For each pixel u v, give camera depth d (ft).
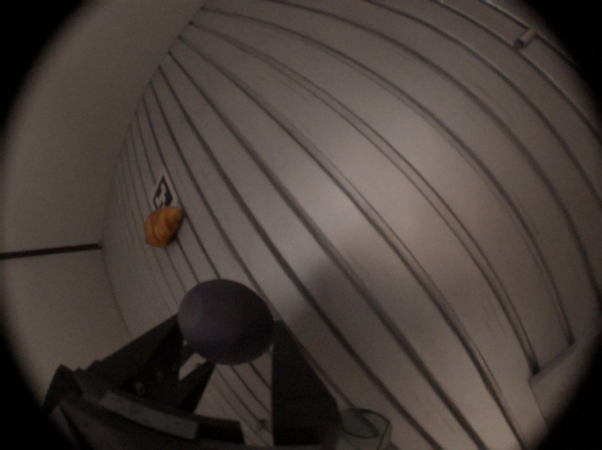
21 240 1.069
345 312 0.671
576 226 0.289
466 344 0.517
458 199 0.500
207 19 1.010
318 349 0.724
